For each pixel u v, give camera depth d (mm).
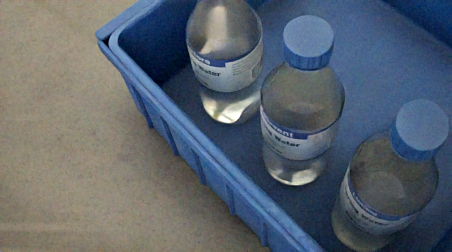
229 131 504
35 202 501
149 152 522
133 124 546
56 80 596
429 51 521
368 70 521
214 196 482
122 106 562
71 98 578
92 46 621
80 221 483
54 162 529
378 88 505
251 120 508
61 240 472
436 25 516
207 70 428
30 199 504
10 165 532
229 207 430
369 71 520
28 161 533
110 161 521
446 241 352
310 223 432
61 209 493
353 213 345
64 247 467
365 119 487
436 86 494
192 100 533
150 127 515
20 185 516
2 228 486
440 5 495
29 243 473
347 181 341
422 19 530
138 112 554
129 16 469
